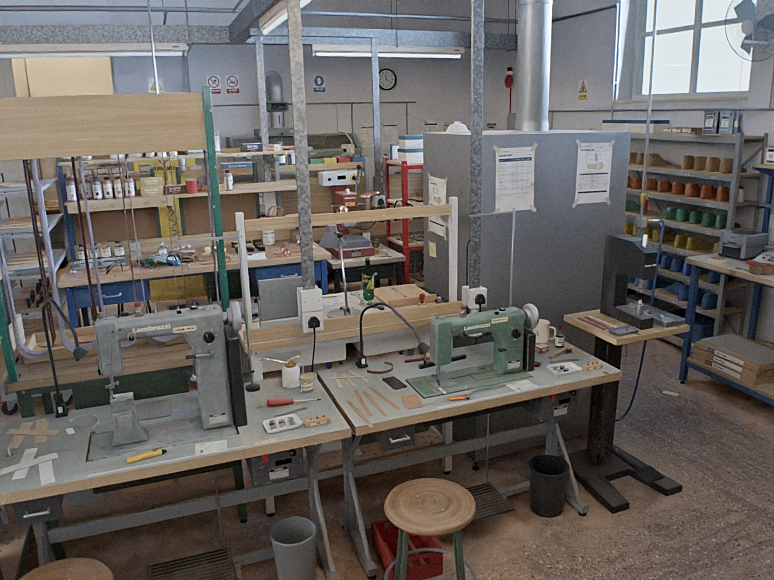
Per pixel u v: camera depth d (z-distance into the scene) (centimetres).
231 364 214.5
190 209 466.7
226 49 657.3
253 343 264.6
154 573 234.9
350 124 727.6
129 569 256.6
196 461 201.5
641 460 332.1
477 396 242.2
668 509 289.3
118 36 493.7
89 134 224.4
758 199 426.7
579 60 594.2
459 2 739.3
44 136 219.0
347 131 728.3
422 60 740.4
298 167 245.3
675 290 487.8
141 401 242.8
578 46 592.8
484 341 306.4
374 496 307.0
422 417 230.0
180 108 233.9
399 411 231.3
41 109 216.5
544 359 277.1
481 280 297.1
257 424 223.2
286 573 241.6
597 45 567.6
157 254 422.4
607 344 303.6
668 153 504.9
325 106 711.6
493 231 292.9
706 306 448.4
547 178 296.8
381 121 740.5
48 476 190.2
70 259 435.9
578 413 341.9
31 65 771.6
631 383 428.2
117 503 269.7
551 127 646.6
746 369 375.8
